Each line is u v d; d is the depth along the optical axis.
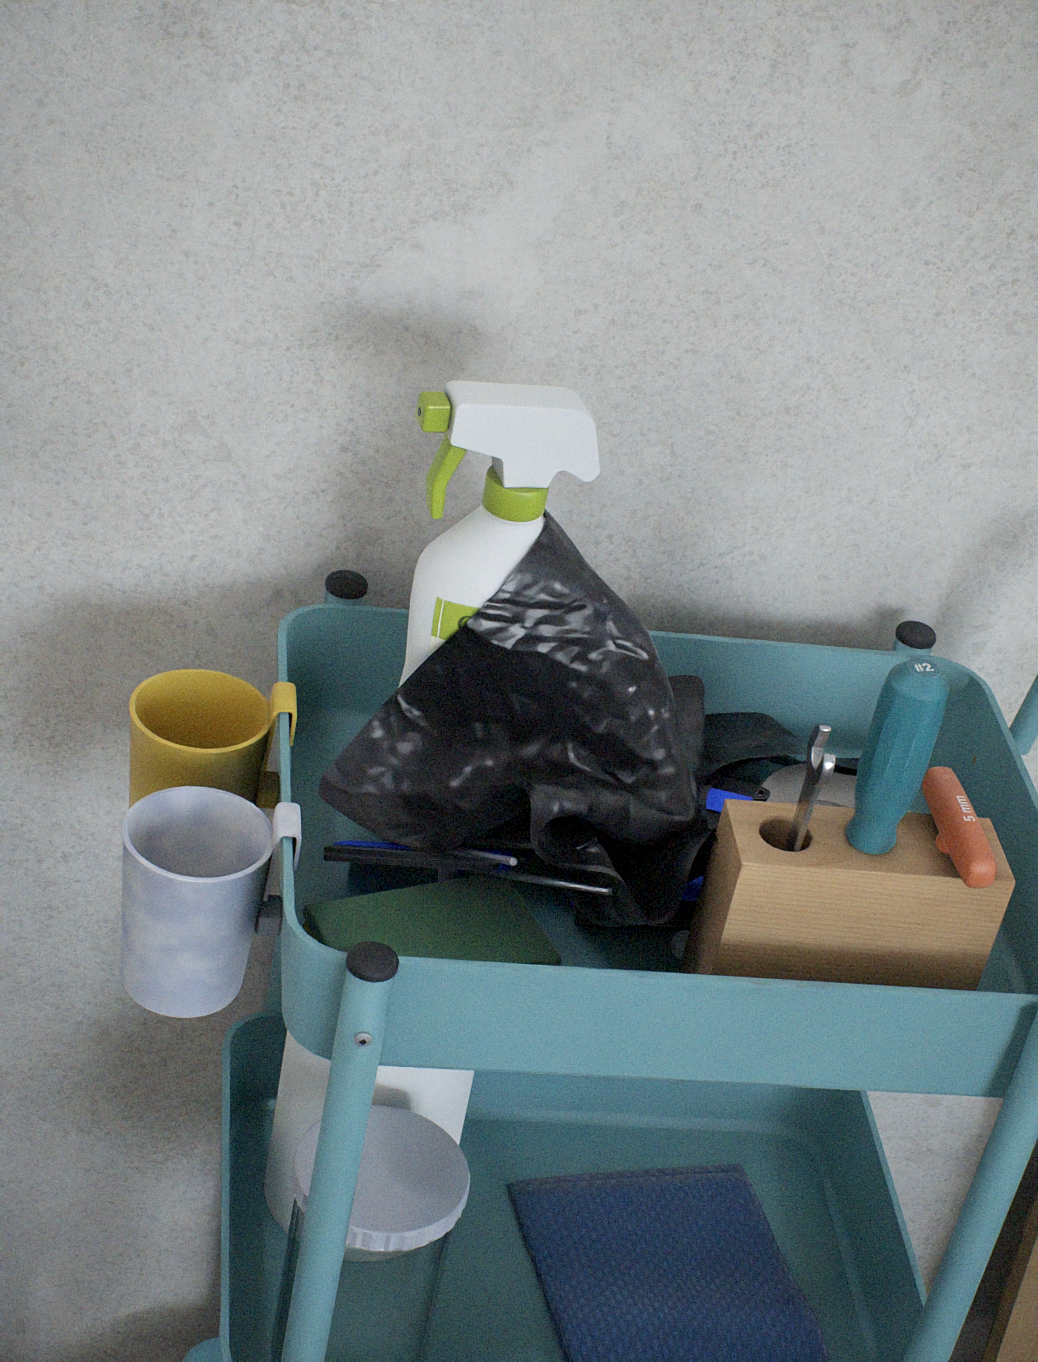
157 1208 1.658
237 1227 1.456
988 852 1.150
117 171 1.228
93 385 1.295
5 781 1.438
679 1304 1.448
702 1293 1.461
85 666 1.397
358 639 1.353
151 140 1.220
